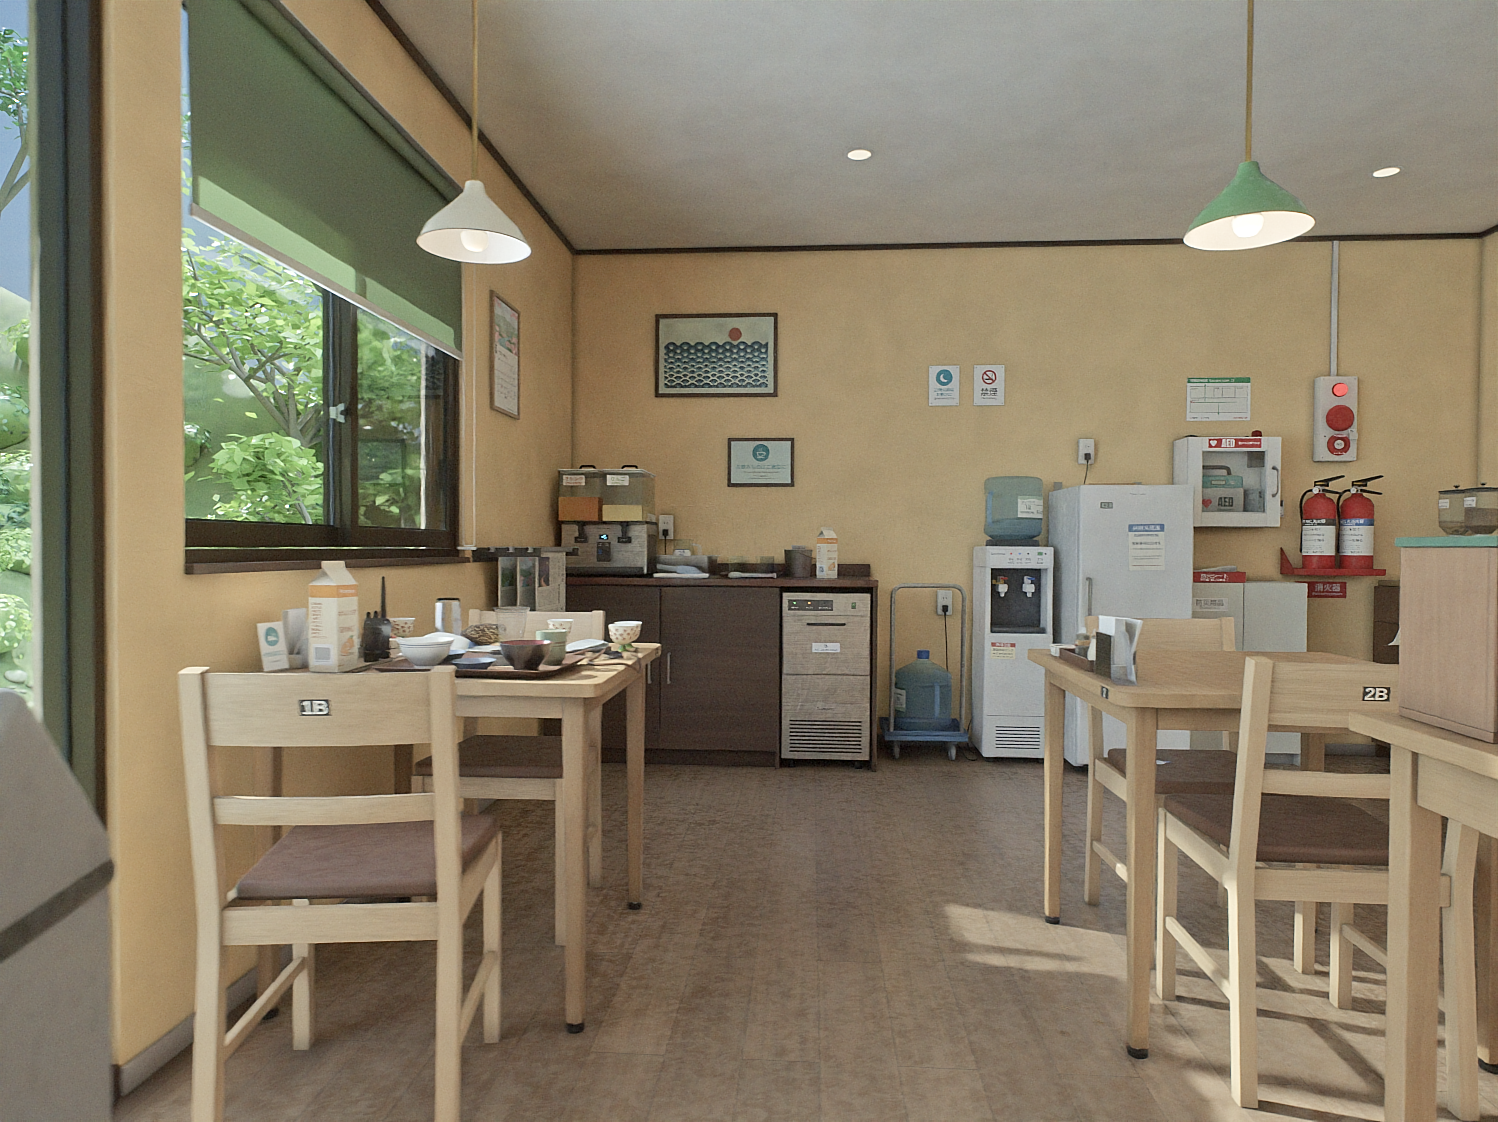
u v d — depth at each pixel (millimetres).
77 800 1014
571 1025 1920
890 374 4697
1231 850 1711
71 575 1640
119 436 1670
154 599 1762
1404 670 1070
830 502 4730
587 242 4668
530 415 4105
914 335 4684
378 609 2675
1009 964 2237
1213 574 4317
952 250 4663
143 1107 1651
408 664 2071
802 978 2159
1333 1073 1778
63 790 986
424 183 2990
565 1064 1795
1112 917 2526
